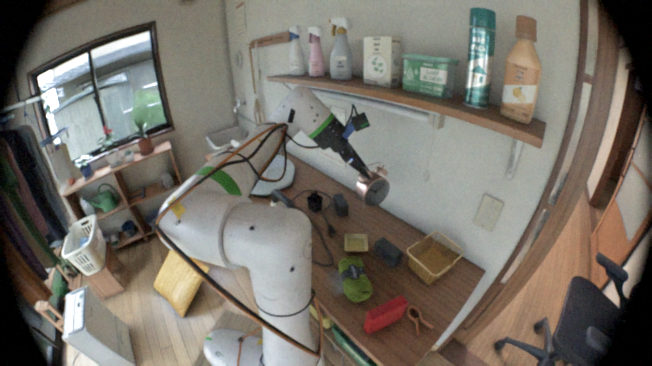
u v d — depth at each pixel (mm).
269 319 350
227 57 1940
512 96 374
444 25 531
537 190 482
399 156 869
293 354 376
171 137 1910
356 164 703
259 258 310
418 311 592
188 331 1169
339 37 710
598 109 325
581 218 1720
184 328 1182
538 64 302
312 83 790
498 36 426
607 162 1536
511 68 352
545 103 396
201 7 1557
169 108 1788
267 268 312
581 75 280
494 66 473
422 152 778
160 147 1757
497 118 395
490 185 607
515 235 572
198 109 1980
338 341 824
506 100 392
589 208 1824
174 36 1540
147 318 1187
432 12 538
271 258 307
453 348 1031
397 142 853
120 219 1796
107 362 698
